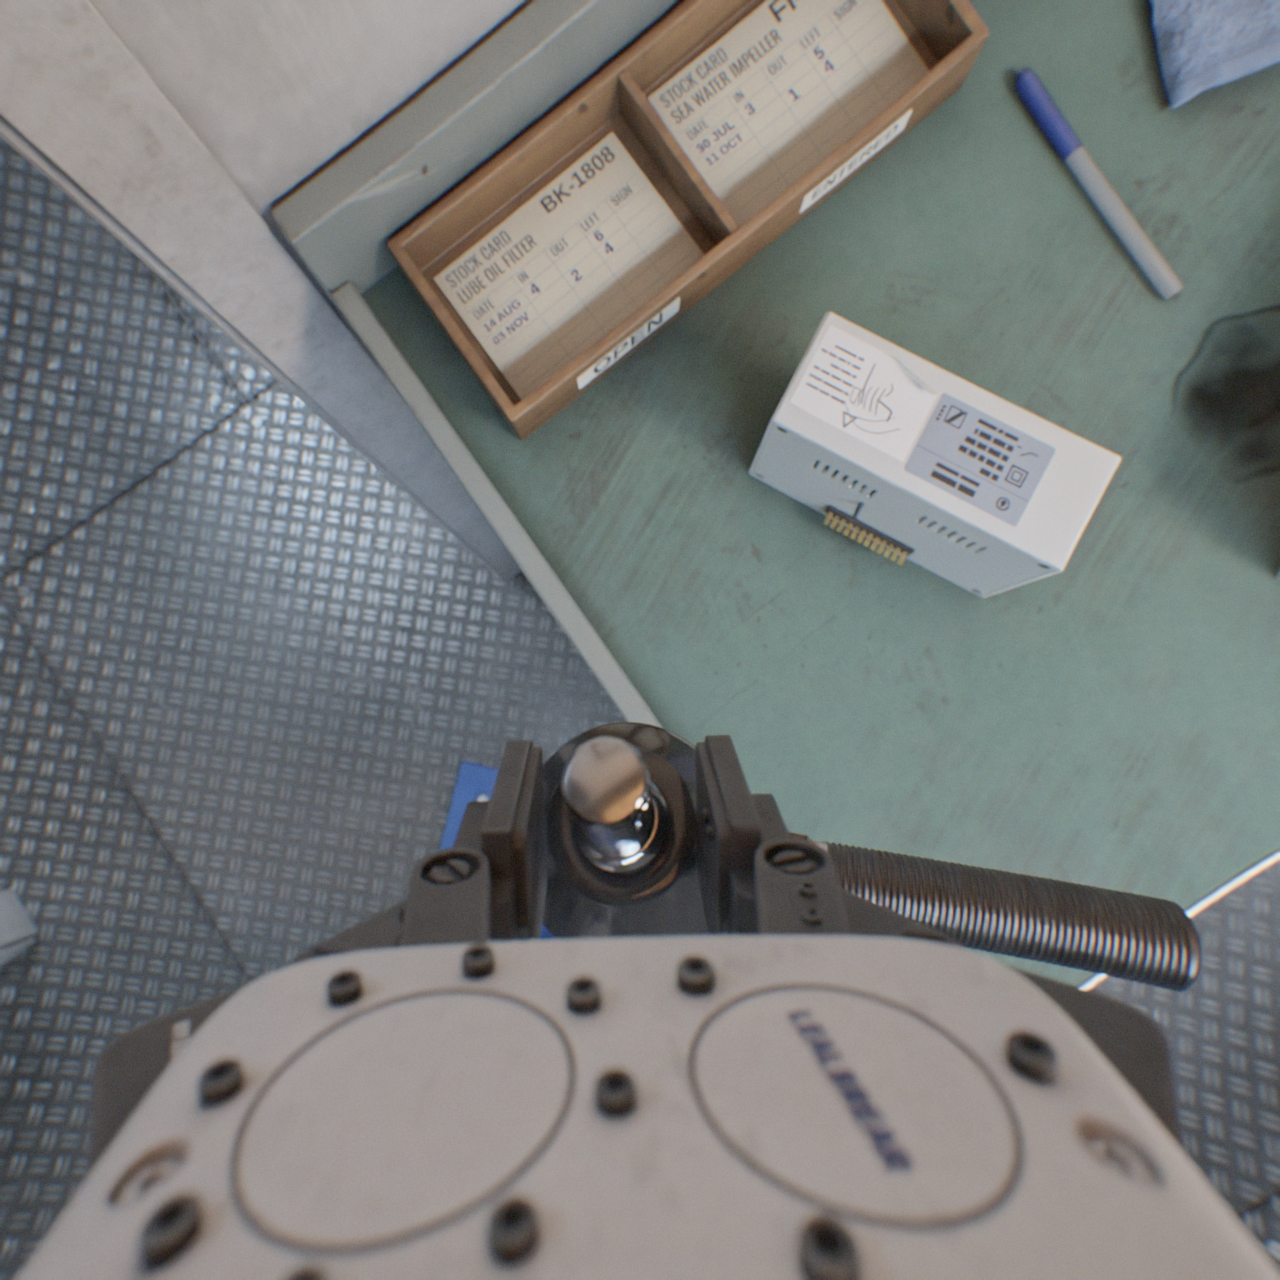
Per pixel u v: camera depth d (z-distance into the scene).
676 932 0.190
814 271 0.502
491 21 0.450
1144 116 0.500
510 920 0.140
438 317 0.474
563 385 0.472
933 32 0.495
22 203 1.517
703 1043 0.086
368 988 0.099
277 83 0.400
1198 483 0.482
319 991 0.099
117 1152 0.082
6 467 1.482
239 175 0.426
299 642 1.436
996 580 0.445
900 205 0.503
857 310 0.499
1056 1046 0.089
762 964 0.100
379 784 1.410
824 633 0.484
